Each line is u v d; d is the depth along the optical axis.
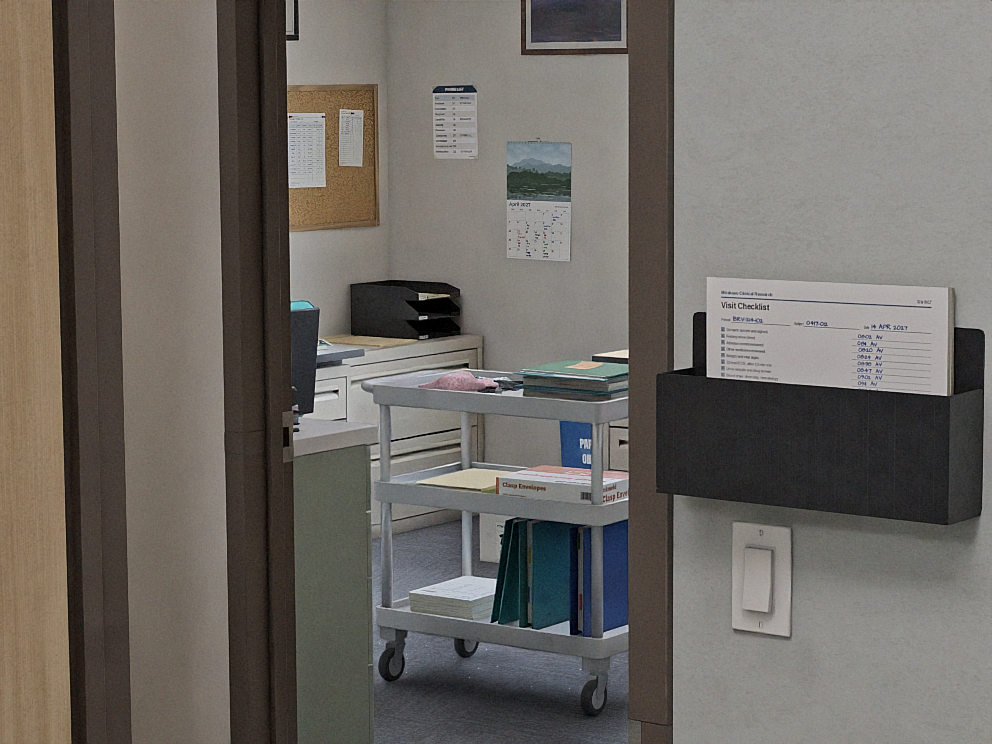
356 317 9.765
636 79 2.626
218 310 4.930
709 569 2.645
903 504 2.418
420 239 9.917
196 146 4.922
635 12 2.619
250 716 4.978
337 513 5.590
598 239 9.400
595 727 6.608
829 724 2.575
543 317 9.590
